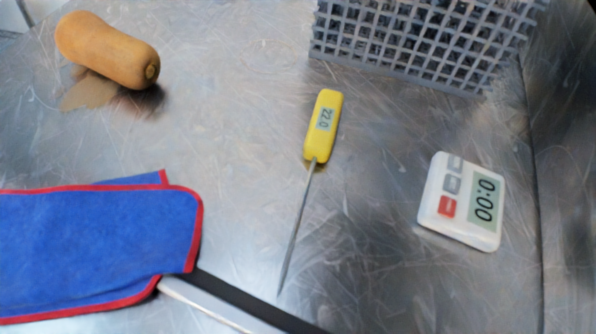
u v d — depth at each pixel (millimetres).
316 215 255
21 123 292
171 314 210
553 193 251
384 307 219
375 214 258
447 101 337
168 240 226
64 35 293
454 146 302
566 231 221
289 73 345
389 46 322
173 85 327
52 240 221
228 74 340
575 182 226
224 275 226
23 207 235
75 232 227
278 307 210
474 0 257
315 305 218
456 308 221
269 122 305
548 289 220
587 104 230
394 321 214
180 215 241
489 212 243
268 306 210
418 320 215
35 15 885
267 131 299
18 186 255
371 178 277
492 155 299
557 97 281
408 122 315
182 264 209
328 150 269
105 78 330
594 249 185
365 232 249
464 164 269
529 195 277
